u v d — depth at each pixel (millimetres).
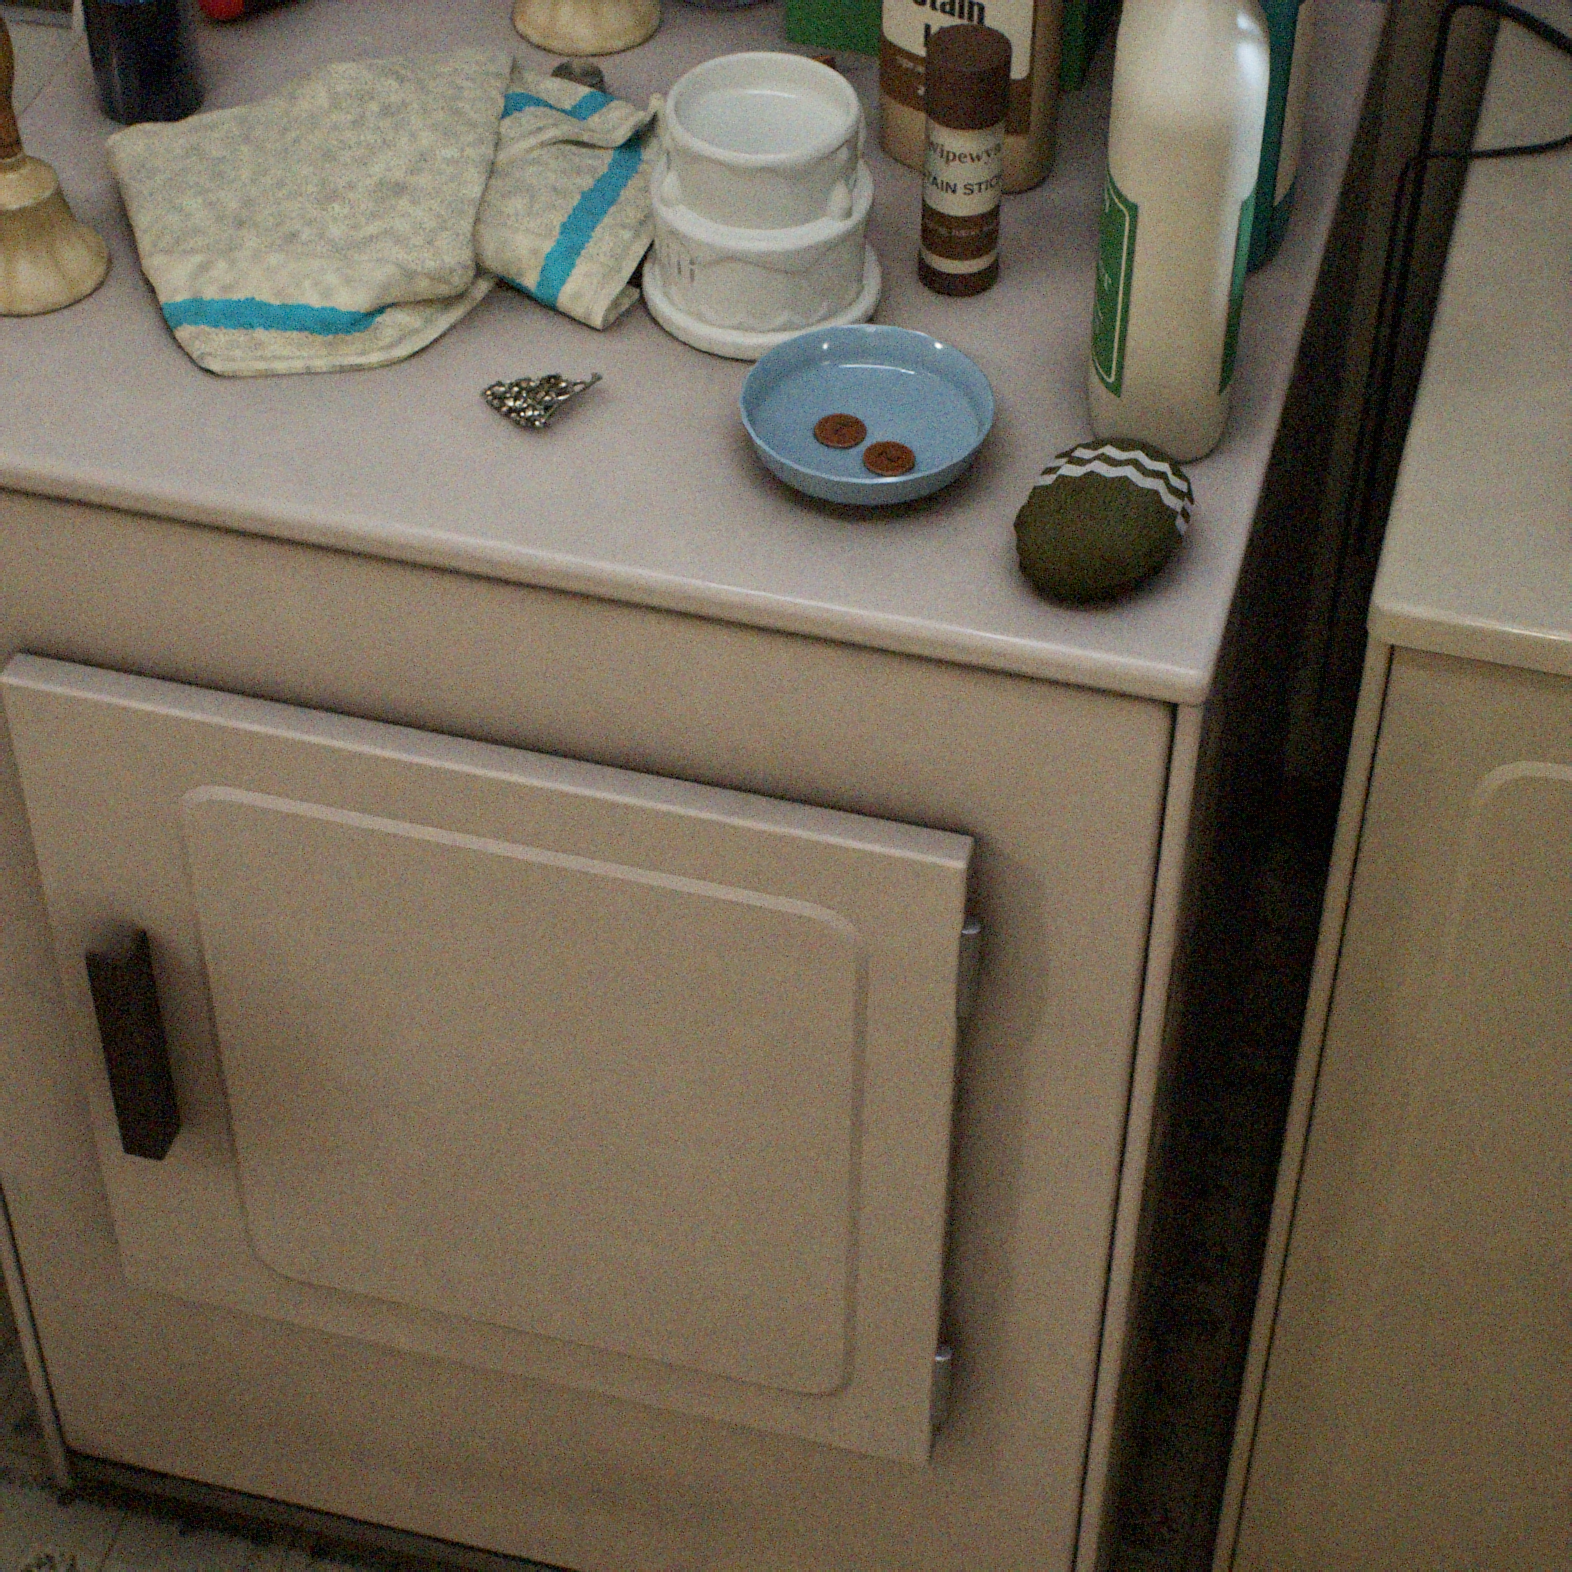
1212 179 1497
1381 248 2341
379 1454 2124
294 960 1769
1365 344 2399
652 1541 2111
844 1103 1732
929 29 1719
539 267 1681
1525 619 1534
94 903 1784
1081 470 1535
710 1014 1712
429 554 1576
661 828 1632
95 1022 1855
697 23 1882
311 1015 1796
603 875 1661
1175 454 1604
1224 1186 2479
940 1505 2003
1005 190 1766
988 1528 2006
